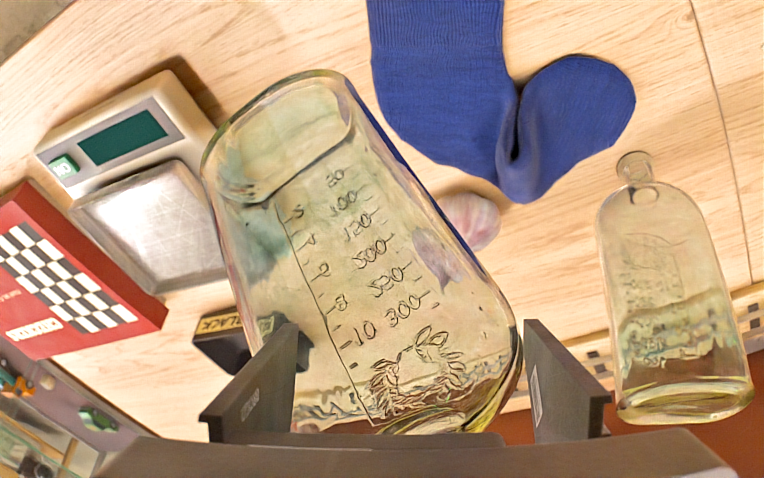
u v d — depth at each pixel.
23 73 0.490
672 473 0.073
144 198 0.494
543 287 0.563
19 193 0.551
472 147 0.459
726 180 0.451
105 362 0.819
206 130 0.474
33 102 0.511
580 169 0.467
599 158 0.458
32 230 0.566
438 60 0.416
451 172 0.489
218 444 0.094
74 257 0.582
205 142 0.468
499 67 0.411
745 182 0.448
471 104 0.432
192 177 0.465
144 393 0.864
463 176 0.490
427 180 0.498
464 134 0.451
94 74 0.479
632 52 0.396
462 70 0.418
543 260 0.539
